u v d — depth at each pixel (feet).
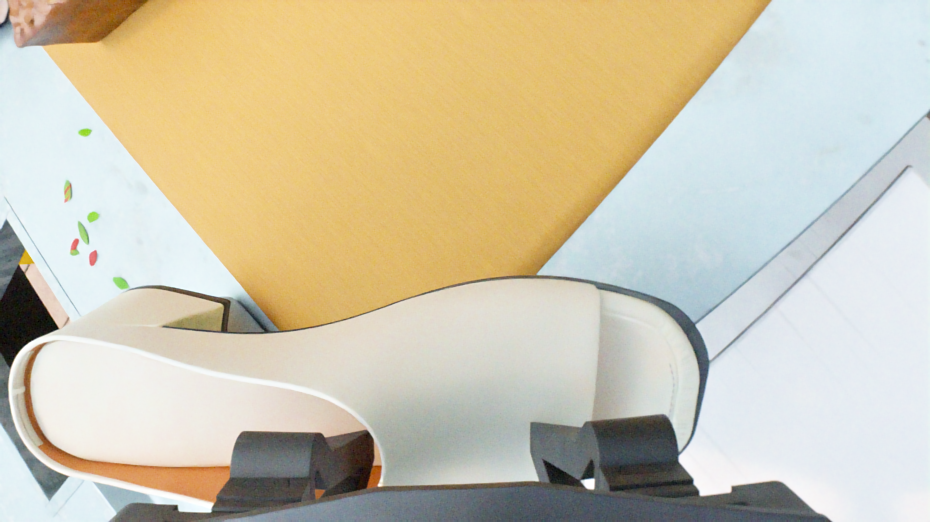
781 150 0.908
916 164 2.875
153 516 0.537
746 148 0.938
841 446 0.942
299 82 1.368
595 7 1.032
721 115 0.952
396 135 1.270
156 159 1.622
